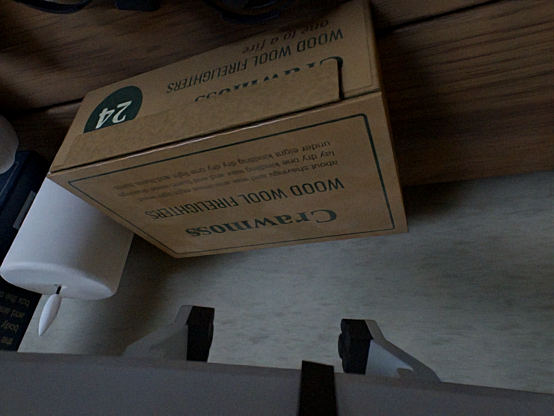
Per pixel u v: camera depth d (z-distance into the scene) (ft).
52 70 0.704
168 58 0.661
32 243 0.731
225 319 0.992
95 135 0.620
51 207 0.774
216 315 1.006
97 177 0.624
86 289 0.811
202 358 0.478
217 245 0.842
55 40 0.647
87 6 0.589
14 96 0.771
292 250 1.040
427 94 0.695
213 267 1.091
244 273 1.048
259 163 0.561
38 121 0.833
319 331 0.900
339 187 0.604
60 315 1.172
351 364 0.481
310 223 0.720
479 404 0.340
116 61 0.675
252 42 0.595
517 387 0.734
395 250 0.949
